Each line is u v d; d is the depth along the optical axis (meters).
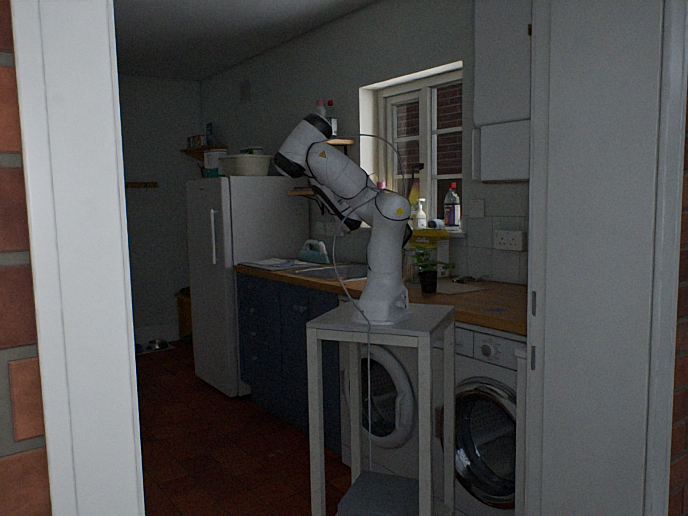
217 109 4.917
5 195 0.422
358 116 3.343
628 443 1.124
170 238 5.121
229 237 3.488
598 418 1.172
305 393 2.937
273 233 3.671
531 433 1.325
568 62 1.162
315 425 1.729
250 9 3.231
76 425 0.455
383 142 3.396
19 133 0.425
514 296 2.235
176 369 4.323
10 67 0.419
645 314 1.077
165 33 3.665
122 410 0.476
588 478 1.202
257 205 3.586
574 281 1.191
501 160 1.497
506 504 1.871
